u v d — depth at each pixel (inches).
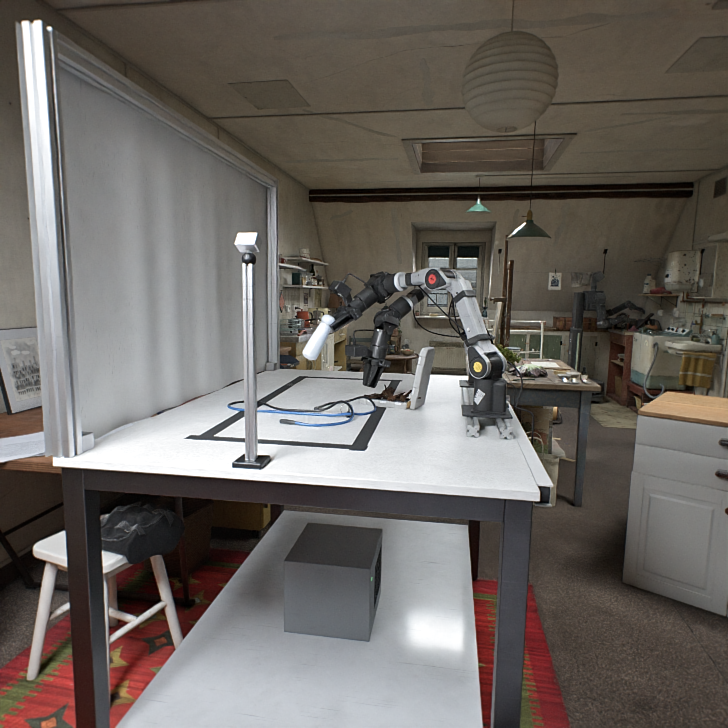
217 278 73.41
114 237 51.64
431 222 264.48
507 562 39.38
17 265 90.36
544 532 113.64
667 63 114.19
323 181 238.70
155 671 70.34
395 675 57.13
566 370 139.63
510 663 40.38
